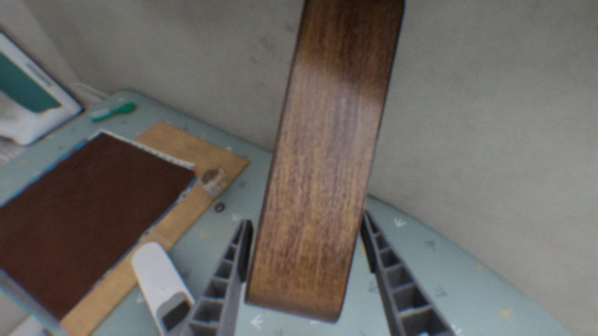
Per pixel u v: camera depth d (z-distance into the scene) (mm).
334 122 135
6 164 523
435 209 420
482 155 323
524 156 298
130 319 345
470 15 243
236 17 379
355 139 134
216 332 103
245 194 442
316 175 135
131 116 579
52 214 437
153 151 506
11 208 454
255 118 509
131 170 479
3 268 390
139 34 527
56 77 570
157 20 472
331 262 135
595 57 220
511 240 383
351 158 134
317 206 135
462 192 373
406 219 396
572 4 207
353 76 134
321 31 135
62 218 431
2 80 523
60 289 366
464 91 287
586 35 214
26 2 693
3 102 741
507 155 307
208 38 435
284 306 137
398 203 456
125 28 539
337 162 135
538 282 409
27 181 493
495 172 328
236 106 515
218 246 393
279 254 135
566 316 425
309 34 135
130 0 474
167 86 601
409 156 379
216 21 403
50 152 532
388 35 134
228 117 555
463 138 321
